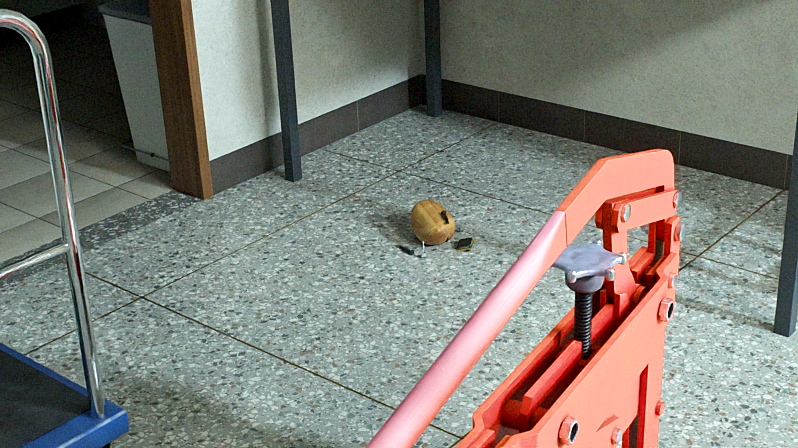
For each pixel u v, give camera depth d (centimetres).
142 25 313.9
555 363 143.6
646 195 162.8
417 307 258.0
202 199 316.0
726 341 240.3
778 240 280.7
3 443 188.3
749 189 308.1
